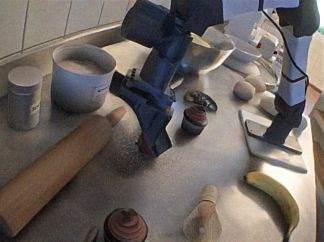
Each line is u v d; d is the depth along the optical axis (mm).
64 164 395
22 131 479
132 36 421
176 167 559
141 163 535
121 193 460
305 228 534
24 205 315
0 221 289
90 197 430
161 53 472
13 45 509
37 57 583
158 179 517
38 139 481
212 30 1069
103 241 376
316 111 2260
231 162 636
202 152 628
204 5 408
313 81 4957
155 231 423
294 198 553
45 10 543
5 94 533
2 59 498
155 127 502
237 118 815
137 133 602
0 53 483
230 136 723
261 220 517
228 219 494
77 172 431
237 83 942
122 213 358
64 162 397
